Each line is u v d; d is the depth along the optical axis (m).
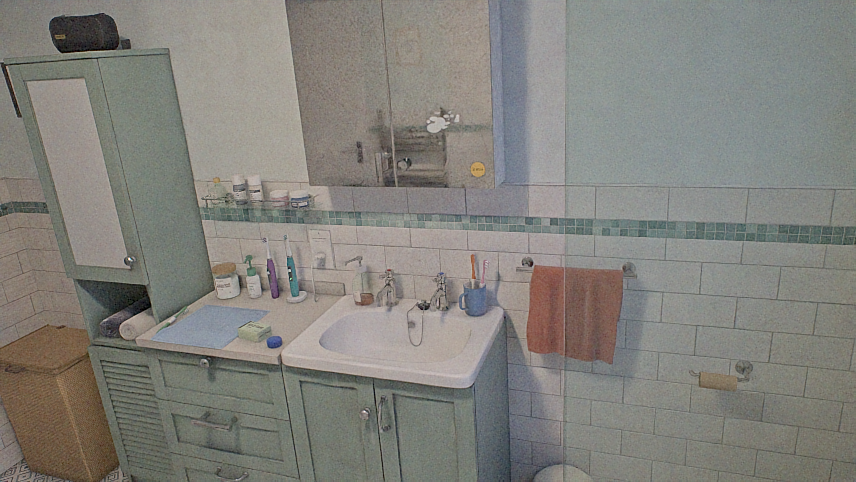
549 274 1.811
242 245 2.276
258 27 1.968
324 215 2.109
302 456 1.912
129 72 1.947
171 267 2.161
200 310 2.141
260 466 1.994
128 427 2.343
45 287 2.741
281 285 2.259
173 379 2.010
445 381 1.601
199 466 2.100
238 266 2.316
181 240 2.203
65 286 2.692
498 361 1.908
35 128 1.986
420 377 1.624
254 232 2.237
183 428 2.075
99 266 2.105
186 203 2.219
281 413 1.881
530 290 1.851
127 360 2.210
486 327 1.854
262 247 2.247
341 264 2.152
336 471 1.894
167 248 2.139
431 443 1.728
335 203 2.078
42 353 2.447
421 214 1.981
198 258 2.293
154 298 2.091
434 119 1.710
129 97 1.952
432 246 2.006
